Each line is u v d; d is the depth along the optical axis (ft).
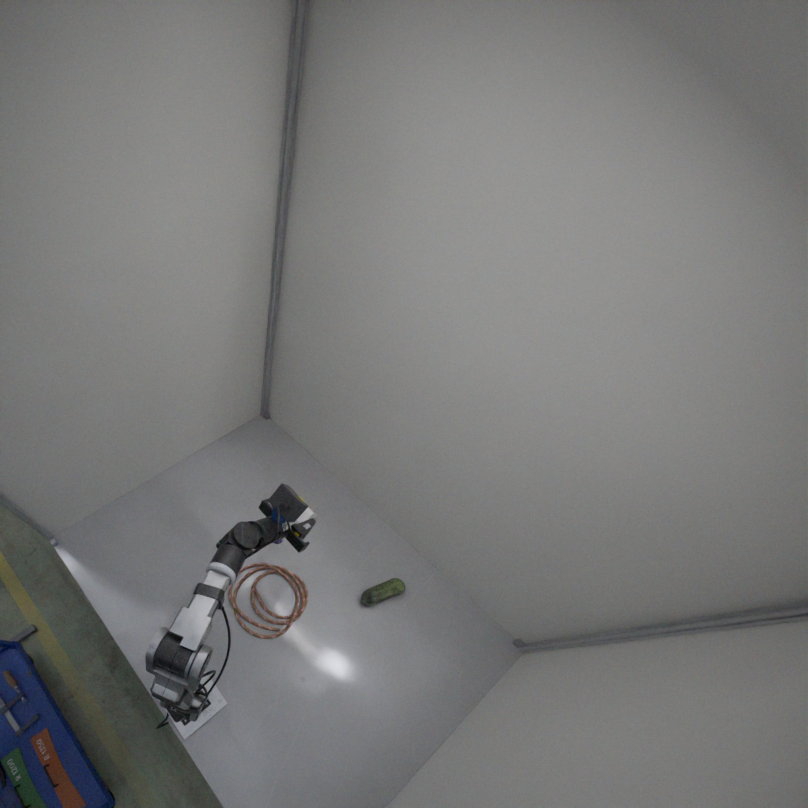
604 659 2.175
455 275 1.788
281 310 2.888
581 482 1.895
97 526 3.410
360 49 1.566
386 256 1.996
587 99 1.190
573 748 1.776
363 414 2.854
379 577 3.232
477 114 1.406
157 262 2.089
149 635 2.981
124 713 5.315
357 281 2.221
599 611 2.254
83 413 2.548
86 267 1.880
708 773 1.266
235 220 2.194
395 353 2.309
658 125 1.118
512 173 1.426
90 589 3.143
